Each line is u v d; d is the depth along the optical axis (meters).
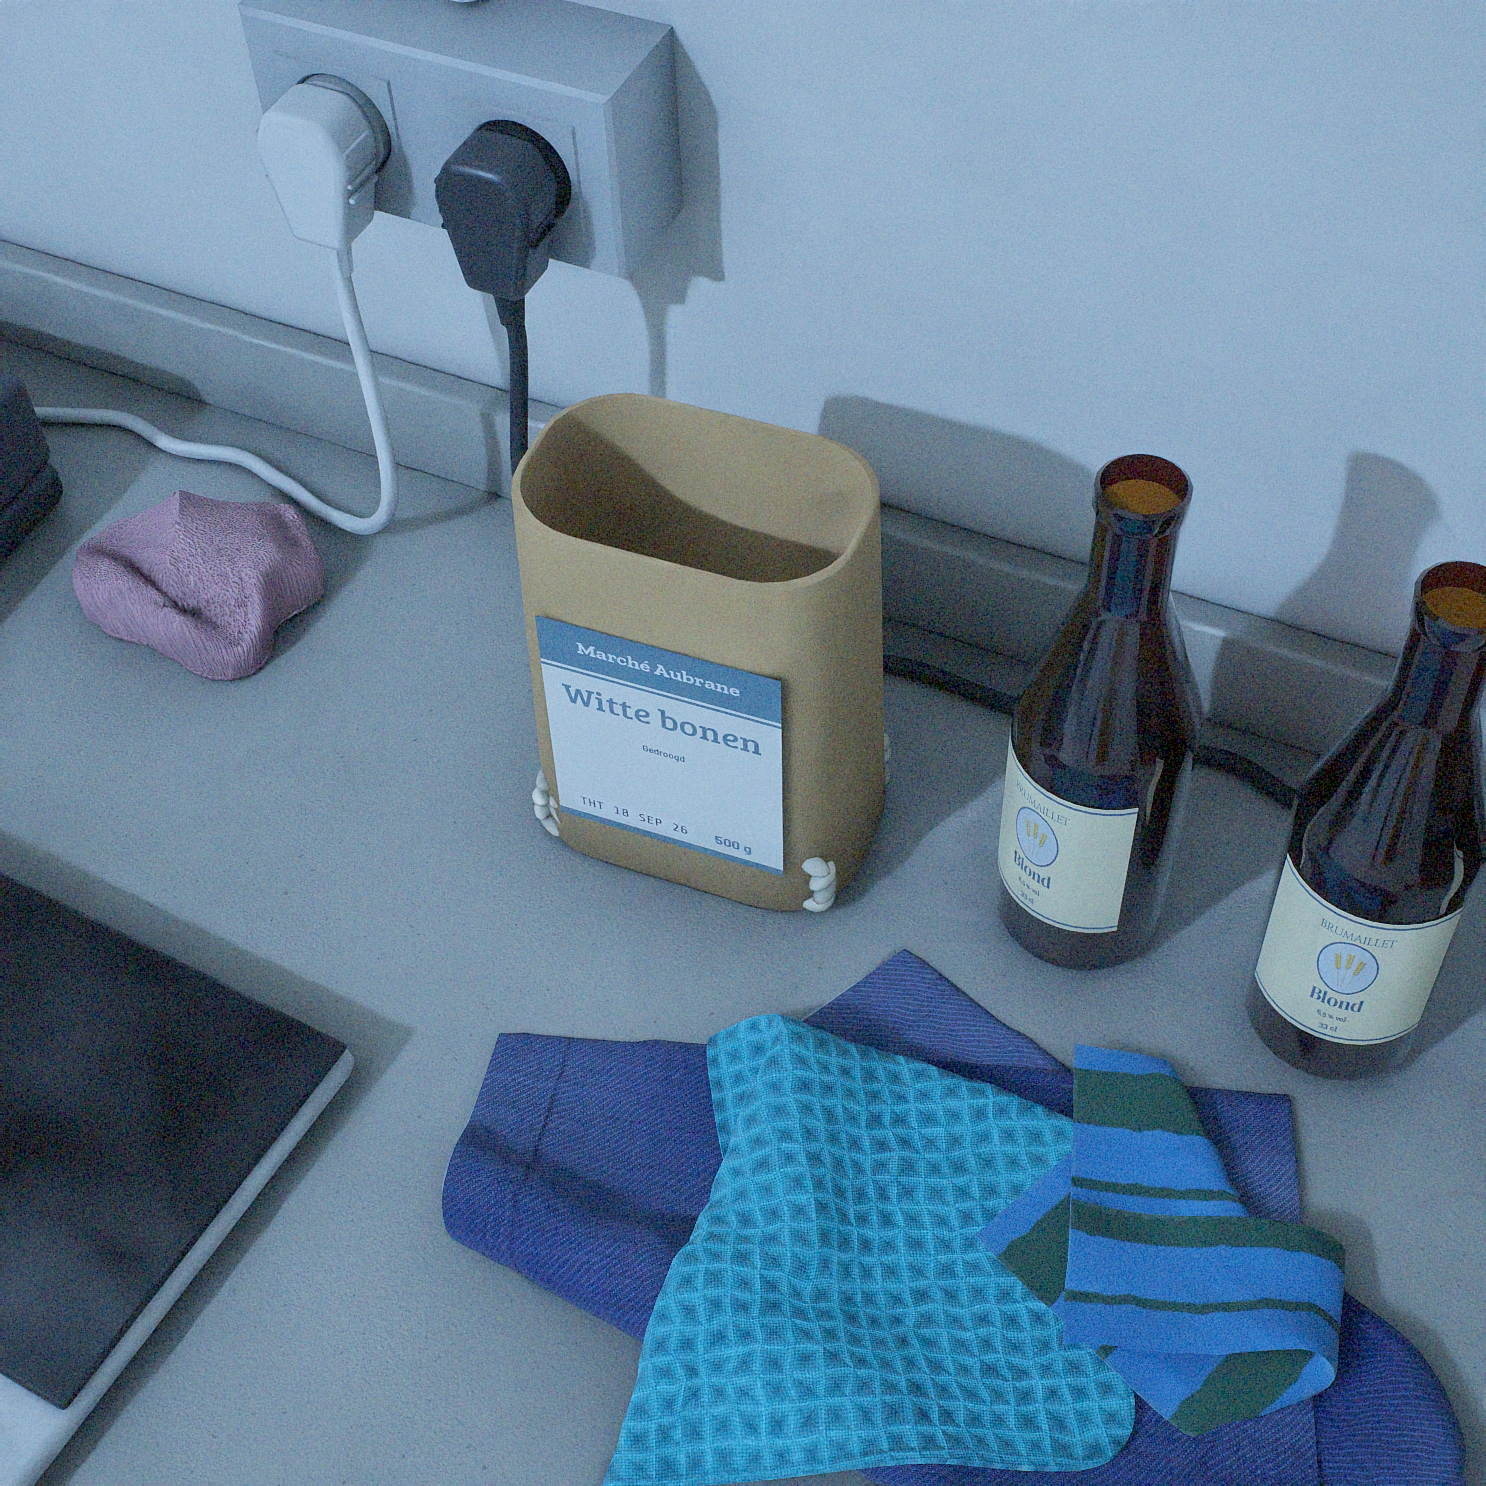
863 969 0.758
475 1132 0.707
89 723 0.843
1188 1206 0.684
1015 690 0.838
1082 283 0.721
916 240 0.738
